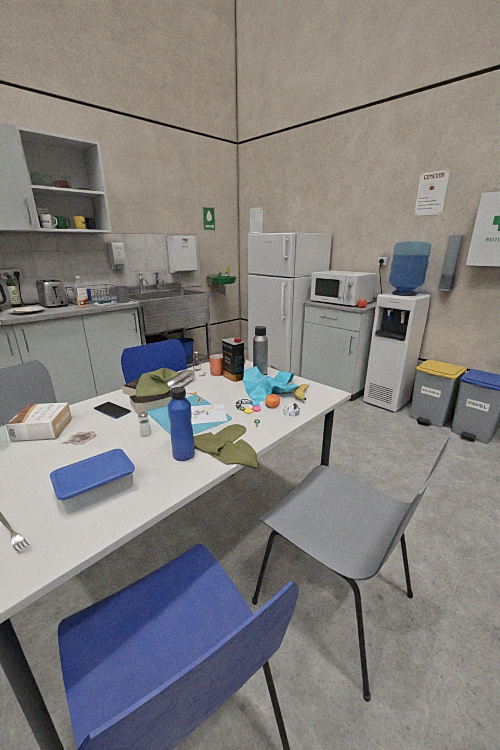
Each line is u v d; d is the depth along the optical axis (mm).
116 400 1432
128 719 444
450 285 2610
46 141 2484
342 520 1202
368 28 2568
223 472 984
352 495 1315
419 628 1273
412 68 2437
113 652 810
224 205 3860
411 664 1164
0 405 1621
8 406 1649
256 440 1143
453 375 2482
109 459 935
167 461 1033
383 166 2747
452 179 2440
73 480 852
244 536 1671
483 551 1590
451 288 2597
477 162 2314
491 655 1189
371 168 2817
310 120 3088
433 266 2677
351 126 2843
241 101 3575
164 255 3496
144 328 3026
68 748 971
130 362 1947
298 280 3019
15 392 1670
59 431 1173
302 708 1054
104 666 783
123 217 3121
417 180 2600
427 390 2624
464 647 1213
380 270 2988
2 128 2148
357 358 2909
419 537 1665
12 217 2301
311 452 2339
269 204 3666
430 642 1228
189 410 989
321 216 3260
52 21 2421
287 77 3136
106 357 2764
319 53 2874
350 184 2978
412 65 2432
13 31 2296
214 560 1035
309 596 1388
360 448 2384
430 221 2609
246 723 1021
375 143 2744
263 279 3164
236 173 3858
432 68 2355
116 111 2862
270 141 3449
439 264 2643
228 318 4364
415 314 2579
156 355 2048
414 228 2703
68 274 2918
